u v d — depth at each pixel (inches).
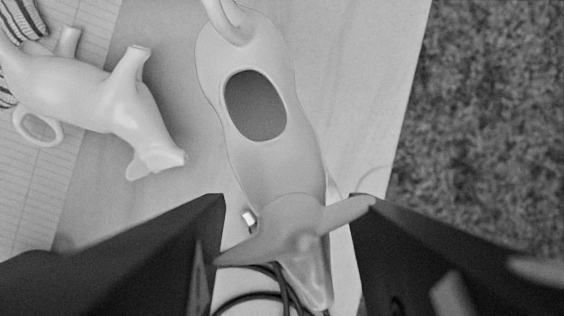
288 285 10.79
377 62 10.00
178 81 9.95
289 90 5.07
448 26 37.90
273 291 11.09
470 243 2.07
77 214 10.51
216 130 10.21
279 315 11.23
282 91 4.89
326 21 9.78
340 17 9.78
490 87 39.17
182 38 9.76
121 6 9.58
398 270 2.56
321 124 10.26
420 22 9.85
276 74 4.96
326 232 3.42
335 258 10.96
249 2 9.65
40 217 10.49
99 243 2.07
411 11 9.80
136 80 8.49
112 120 8.06
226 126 4.97
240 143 4.78
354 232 4.04
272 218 3.52
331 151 10.39
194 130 10.19
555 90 39.37
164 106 10.05
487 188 41.13
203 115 10.12
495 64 38.40
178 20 9.68
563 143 40.40
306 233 3.43
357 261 3.88
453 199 41.26
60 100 8.10
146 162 8.70
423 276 2.12
